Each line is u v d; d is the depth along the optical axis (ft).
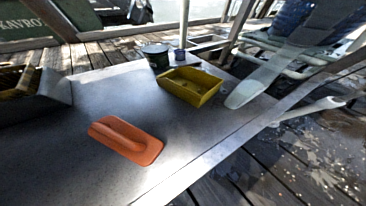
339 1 0.293
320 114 1.671
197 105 0.870
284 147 1.328
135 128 0.638
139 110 0.896
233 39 2.100
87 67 2.580
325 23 0.333
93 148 0.683
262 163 1.205
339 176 1.125
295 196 1.056
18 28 3.158
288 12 1.410
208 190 1.038
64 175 0.585
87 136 0.737
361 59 1.112
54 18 2.960
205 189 1.043
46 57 2.918
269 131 1.471
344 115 1.669
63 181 0.567
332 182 1.092
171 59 1.530
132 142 0.476
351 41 1.628
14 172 0.592
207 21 5.565
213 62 2.808
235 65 2.527
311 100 1.886
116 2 5.246
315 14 0.333
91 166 0.615
